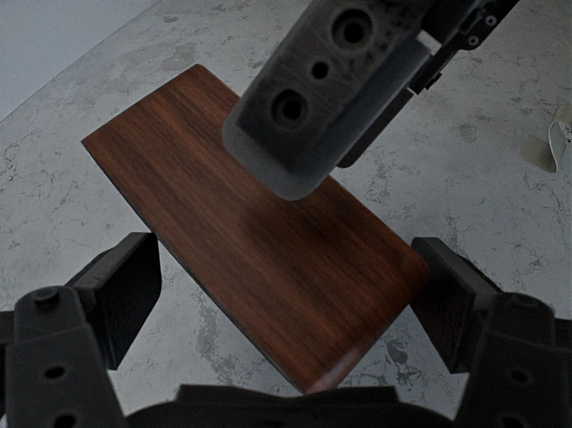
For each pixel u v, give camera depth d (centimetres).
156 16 51.7
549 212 28.4
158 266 11.0
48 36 40.7
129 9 50.4
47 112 39.3
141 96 39.8
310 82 5.8
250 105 6.1
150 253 10.3
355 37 6.1
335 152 6.6
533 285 24.8
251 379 22.2
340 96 5.7
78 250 28.2
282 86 5.9
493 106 36.4
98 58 45.6
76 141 36.0
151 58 44.5
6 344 5.8
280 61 5.8
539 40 44.5
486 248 26.8
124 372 22.6
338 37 5.7
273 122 6.1
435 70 11.9
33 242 28.8
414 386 21.5
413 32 5.6
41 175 33.4
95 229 29.3
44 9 38.7
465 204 29.3
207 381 22.2
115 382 22.2
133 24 50.7
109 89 41.0
